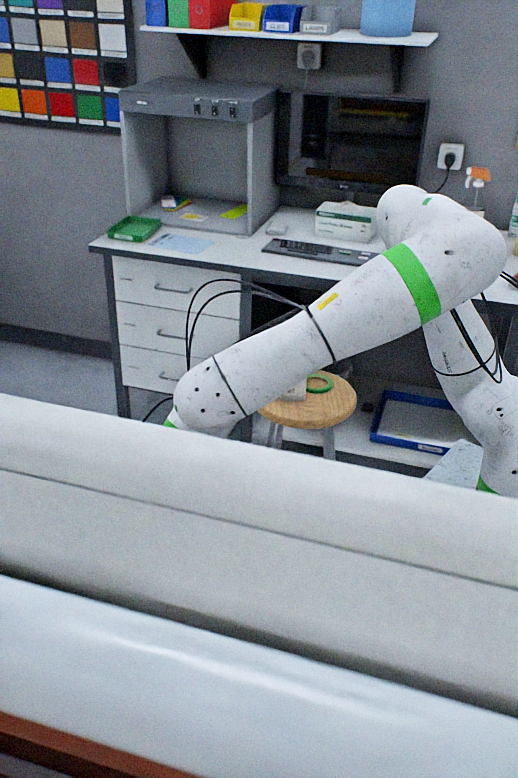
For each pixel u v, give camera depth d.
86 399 3.415
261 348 1.066
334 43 2.703
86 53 2.997
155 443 0.843
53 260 3.557
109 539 0.884
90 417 0.882
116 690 0.637
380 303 1.042
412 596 0.786
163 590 0.881
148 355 2.803
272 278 2.448
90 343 3.729
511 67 2.567
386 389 3.108
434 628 0.788
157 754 0.636
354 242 2.684
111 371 3.645
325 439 2.511
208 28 2.532
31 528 0.915
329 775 0.587
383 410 3.041
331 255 2.525
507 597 0.754
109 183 3.262
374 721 0.598
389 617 0.801
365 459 3.054
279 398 2.272
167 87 2.665
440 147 2.720
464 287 1.052
